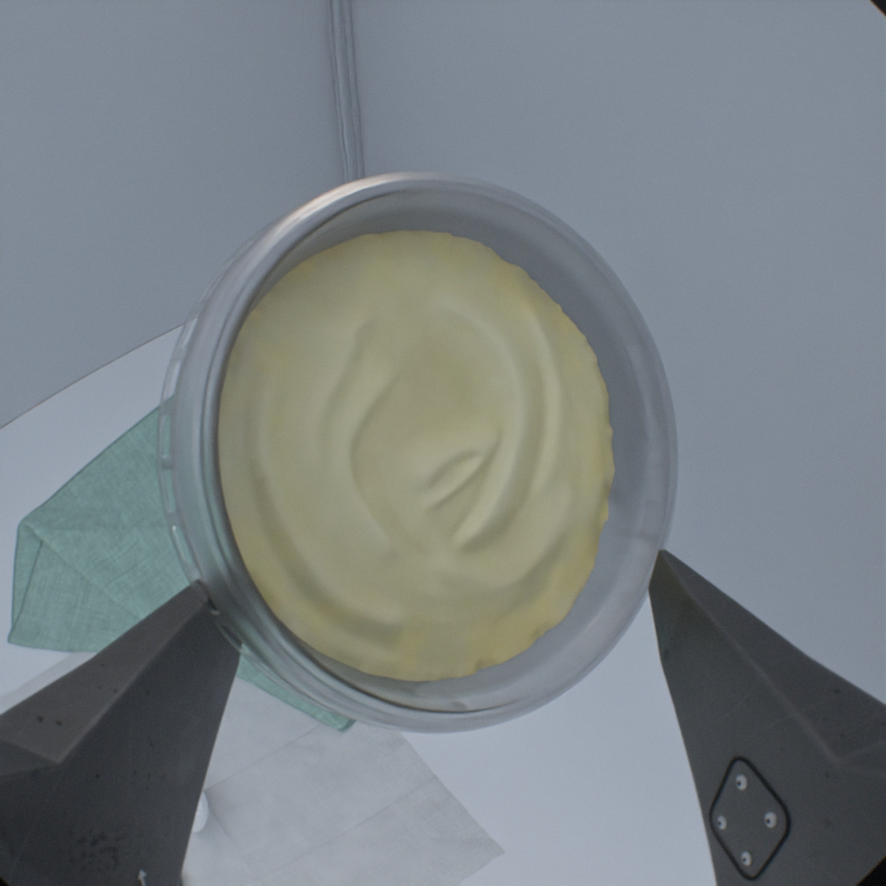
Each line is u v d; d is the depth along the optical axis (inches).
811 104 6.57
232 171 20.90
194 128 18.29
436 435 3.78
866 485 9.33
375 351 3.60
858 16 4.54
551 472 4.20
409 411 3.73
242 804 13.04
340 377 3.42
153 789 2.36
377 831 12.77
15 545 17.84
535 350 4.26
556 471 4.23
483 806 13.26
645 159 10.93
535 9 10.57
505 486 3.94
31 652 15.32
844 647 11.27
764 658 2.40
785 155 7.75
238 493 3.07
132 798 2.15
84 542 17.72
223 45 16.12
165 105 16.73
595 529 4.45
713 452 13.76
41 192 15.87
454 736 14.62
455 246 4.00
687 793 12.93
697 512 15.46
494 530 3.93
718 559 15.38
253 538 3.09
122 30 13.15
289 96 19.62
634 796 13.10
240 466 3.08
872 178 6.32
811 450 10.56
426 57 15.37
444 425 3.84
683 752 13.78
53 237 17.60
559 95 11.93
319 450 3.31
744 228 9.61
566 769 13.84
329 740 14.48
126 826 2.04
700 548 16.01
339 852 12.30
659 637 3.54
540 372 4.30
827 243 7.96
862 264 7.44
